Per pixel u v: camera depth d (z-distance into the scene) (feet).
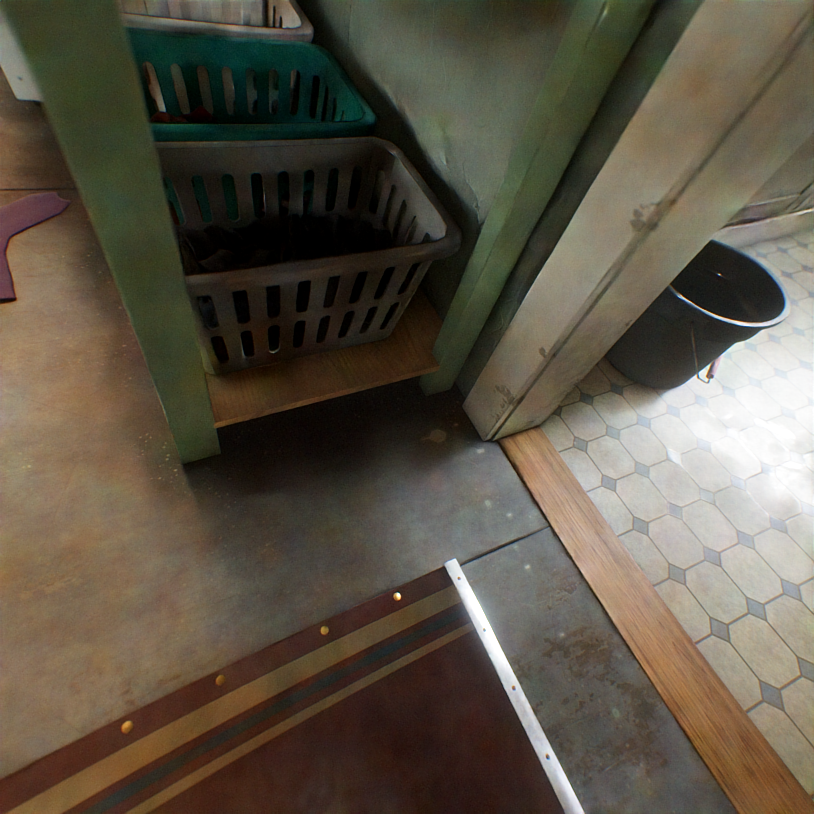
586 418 3.752
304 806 2.182
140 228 1.623
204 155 2.657
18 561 2.518
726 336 3.463
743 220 5.177
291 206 3.074
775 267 5.444
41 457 2.823
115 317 3.464
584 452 3.562
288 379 2.976
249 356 2.864
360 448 3.230
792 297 5.169
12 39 4.142
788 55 1.561
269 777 2.211
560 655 2.733
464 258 3.202
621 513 3.326
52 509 2.677
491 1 2.507
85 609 2.447
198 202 3.385
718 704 2.752
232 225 3.000
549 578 2.968
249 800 2.162
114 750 2.178
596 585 2.987
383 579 2.776
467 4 2.657
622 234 2.063
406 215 2.992
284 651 2.477
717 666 2.877
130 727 2.221
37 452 2.835
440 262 3.473
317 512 2.926
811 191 5.279
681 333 3.577
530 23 2.326
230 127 2.792
